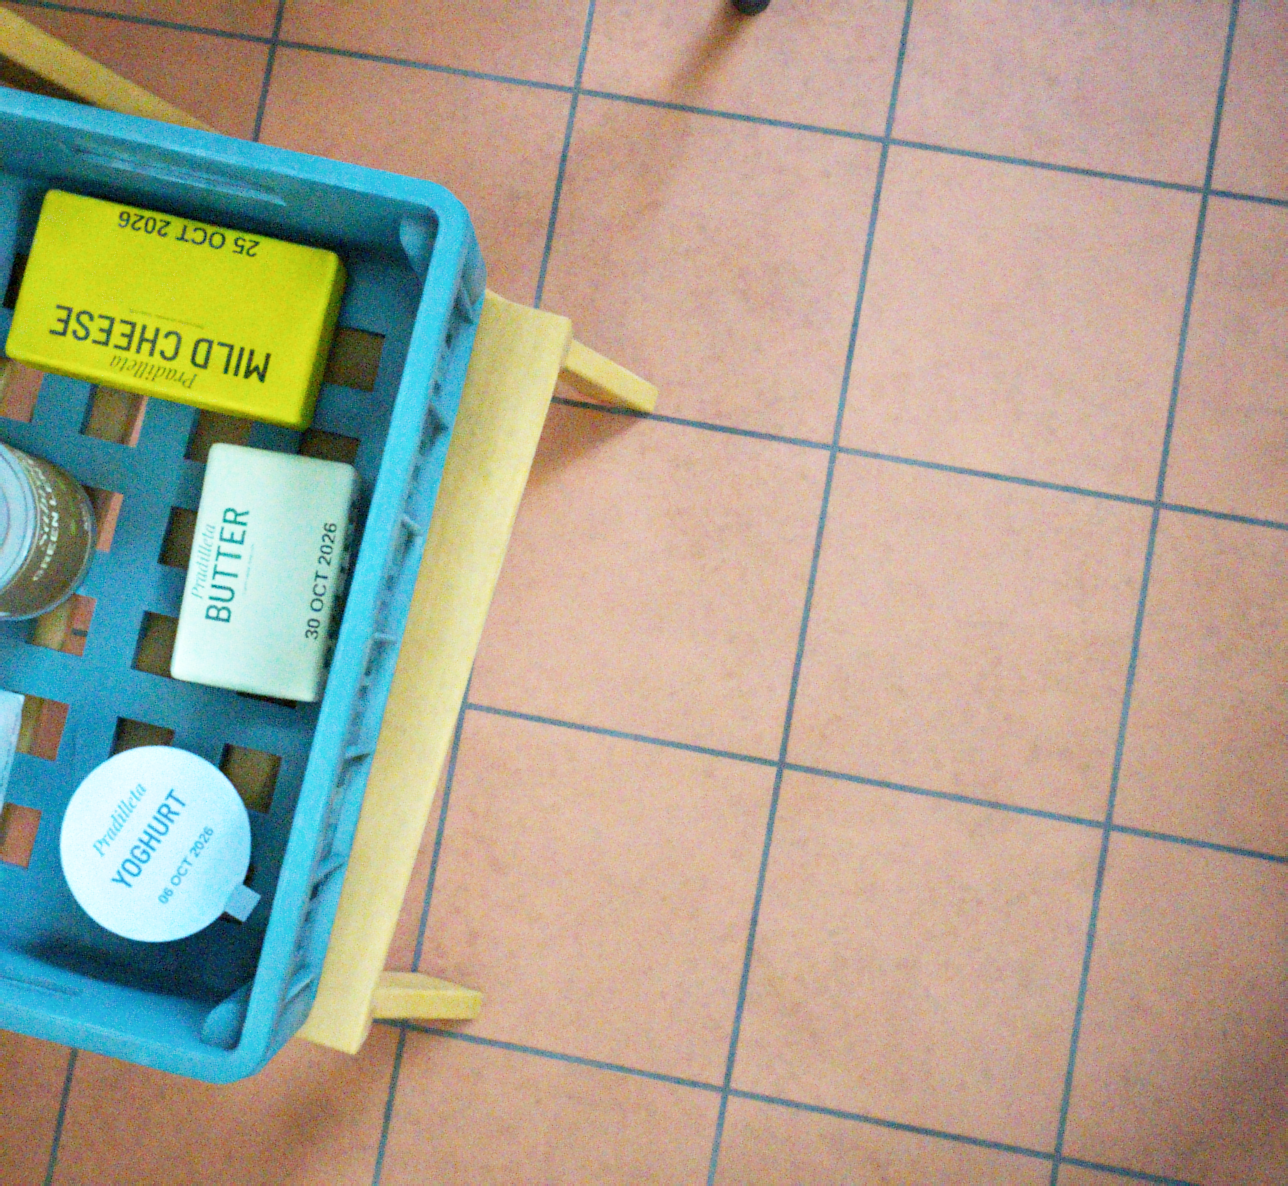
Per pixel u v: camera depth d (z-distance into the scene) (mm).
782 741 1415
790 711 1417
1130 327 1428
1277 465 1412
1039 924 1390
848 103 1459
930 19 1461
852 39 1464
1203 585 1407
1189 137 1440
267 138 1486
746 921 1404
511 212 1468
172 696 980
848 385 1438
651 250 1458
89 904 904
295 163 861
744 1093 1392
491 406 996
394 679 985
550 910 1414
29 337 964
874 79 1460
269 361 955
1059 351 1430
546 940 1412
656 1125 1394
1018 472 1423
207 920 900
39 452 997
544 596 1437
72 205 969
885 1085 1386
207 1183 1411
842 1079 1389
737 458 1438
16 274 1016
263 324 957
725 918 1405
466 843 1423
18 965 909
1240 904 1383
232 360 956
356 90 1485
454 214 854
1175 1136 1370
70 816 909
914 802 1405
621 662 1429
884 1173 1380
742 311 1449
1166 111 1443
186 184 931
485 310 1001
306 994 937
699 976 1403
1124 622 1408
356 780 957
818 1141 1386
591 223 1463
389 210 880
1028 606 1413
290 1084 1414
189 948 966
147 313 961
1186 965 1381
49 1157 1420
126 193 989
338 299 981
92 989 896
